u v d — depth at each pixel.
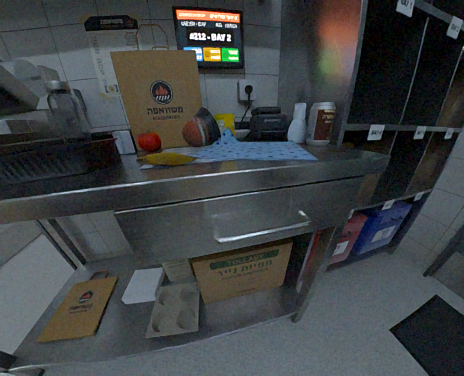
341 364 0.526
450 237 0.681
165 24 0.519
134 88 0.423
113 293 0.702
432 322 0.579
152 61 0.406
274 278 0.672
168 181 0.198
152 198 0.204
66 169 0.230
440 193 0.719
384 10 0.333
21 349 0.449
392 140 0.505
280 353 0.590
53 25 0.434
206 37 0.535
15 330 0.619
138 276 0.744
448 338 0.506
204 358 0.588
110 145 0.314
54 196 0.171
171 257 0.267
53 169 0.224
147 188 0.196
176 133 0.510
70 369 0.517
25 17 0.402
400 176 0.694
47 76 0.383
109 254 0.938
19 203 0.164
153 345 0.513
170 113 0.478
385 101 0.503
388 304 0.709
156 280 0.723
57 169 0.225
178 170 0.232
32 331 0.511
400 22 0.370
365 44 0.520
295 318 0.654
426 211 0.795
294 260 0.794
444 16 0.322
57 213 0.182
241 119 0.749
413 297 0.713
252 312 0.616
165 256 0.262
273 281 0.683
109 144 0.311
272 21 0.584
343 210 0.320
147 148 0.427
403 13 0.299
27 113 0.367
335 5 0.343
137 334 0.545
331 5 0.353
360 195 0.669
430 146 0.715
